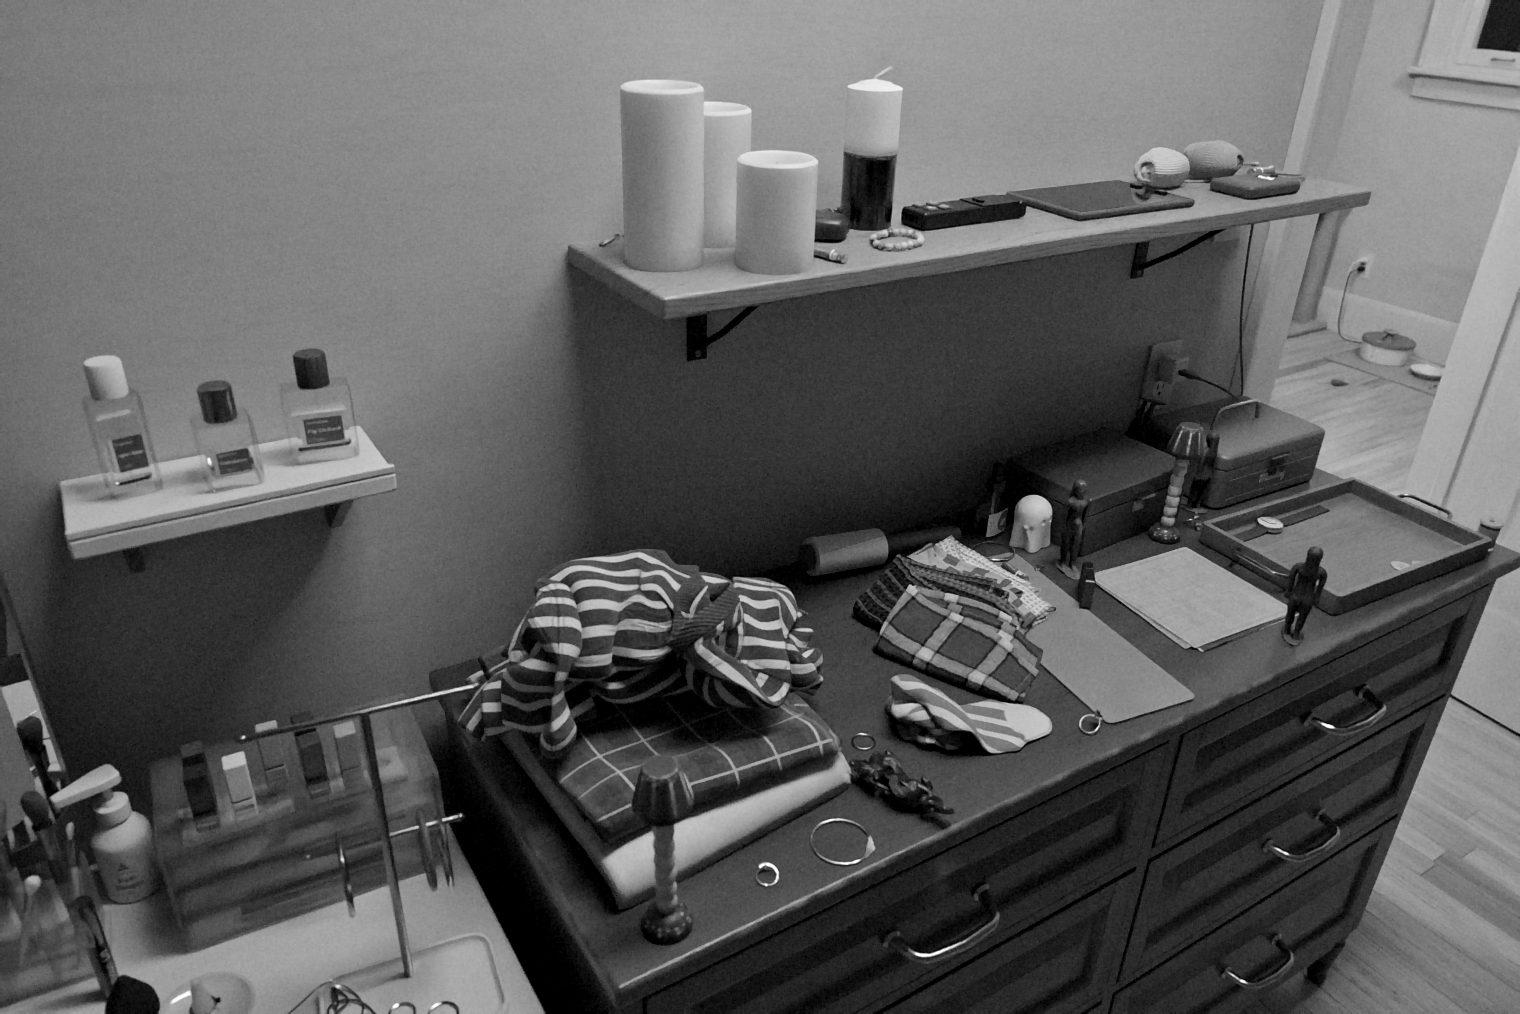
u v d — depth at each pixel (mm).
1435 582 1418
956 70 1275
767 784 994
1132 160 1493
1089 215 1248
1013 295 1478
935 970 1130
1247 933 1577
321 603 1126
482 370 1115
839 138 1228
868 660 1234
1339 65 1618
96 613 1011
